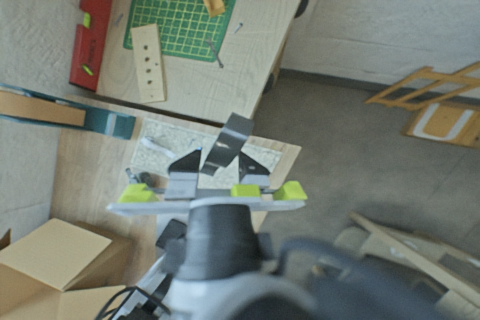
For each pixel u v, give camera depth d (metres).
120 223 0.407
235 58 0.333
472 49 0.558
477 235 1.005
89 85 0.391
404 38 0.577
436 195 1.013
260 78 0.330
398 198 1.058
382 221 1.101
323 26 0.610
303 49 0.760
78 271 0.285
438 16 0.479
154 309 0.197
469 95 0.804
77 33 0.339
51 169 0.424
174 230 0.352
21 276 0.352
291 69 0.959
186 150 0.332
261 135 1.165
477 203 0.978
